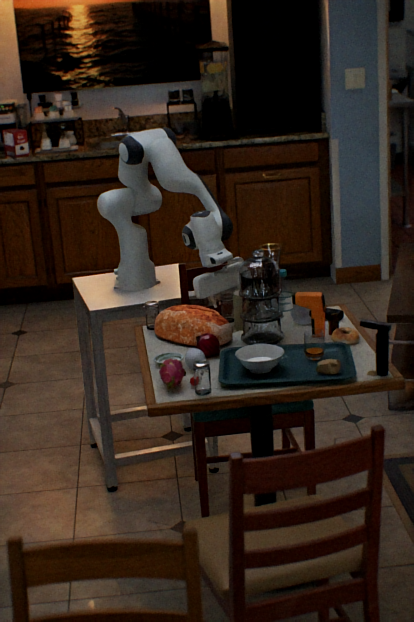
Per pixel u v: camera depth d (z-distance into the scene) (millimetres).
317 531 2880
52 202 6423
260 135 6484
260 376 3232
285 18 6306
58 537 3921
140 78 6825
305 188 6528
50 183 6394
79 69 6778
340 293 6457
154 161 3772
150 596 3517
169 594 3520
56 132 6892
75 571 2185
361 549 2789
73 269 6563
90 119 6903
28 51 6719
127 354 5701
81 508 4118
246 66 6377
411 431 4569
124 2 6678
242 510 2511
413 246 5669
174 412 3085
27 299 6688
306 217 6583
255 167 6479
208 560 2794
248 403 3104
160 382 3251
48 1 6639
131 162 3838
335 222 6526
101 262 6560
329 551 2630
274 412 3737
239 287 3737
